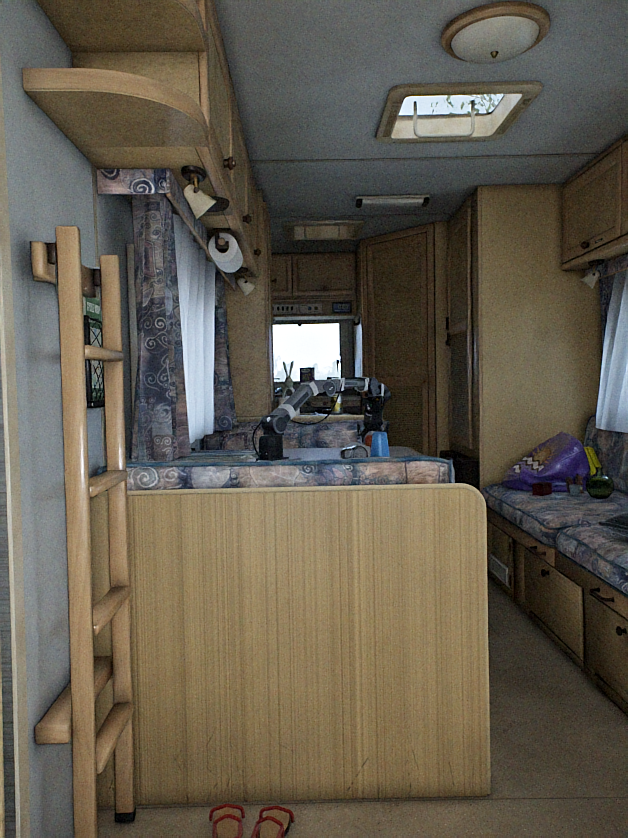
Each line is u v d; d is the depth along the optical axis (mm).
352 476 1621
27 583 1244
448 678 1623
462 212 3786
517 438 3511
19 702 1195
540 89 2313
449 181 3372
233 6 1799
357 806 1604
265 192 3490
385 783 1632
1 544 1181
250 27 1902
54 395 1396
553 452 3212
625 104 2499
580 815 1563
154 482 1616
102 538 1599
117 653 1546
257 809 1601
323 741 1626
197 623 1611
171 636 1611
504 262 3472
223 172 1891
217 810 1576
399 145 2850
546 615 2594
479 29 1868
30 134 1308
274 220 4078
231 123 2154
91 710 1277
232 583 1607
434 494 1604
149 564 1603
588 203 3167
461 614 1617
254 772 1627
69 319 1244
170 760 1624
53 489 1380
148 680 1615
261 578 1608
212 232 2447
